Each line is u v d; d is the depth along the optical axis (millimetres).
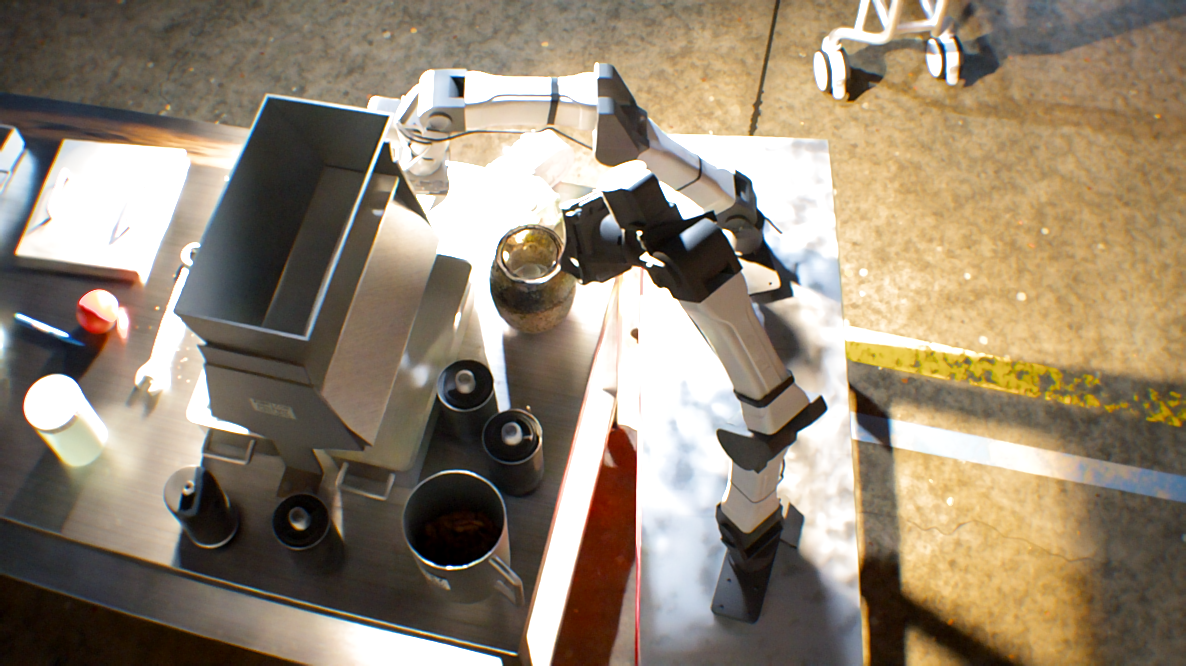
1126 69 3194
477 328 1966
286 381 1589
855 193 3001
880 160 3046
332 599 1765
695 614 1838
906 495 2644
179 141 2145
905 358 2794
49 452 1870
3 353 1952
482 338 1958
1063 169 3036
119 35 3273
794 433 1545
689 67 3182
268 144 1666
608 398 2533
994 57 3204
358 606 1761
